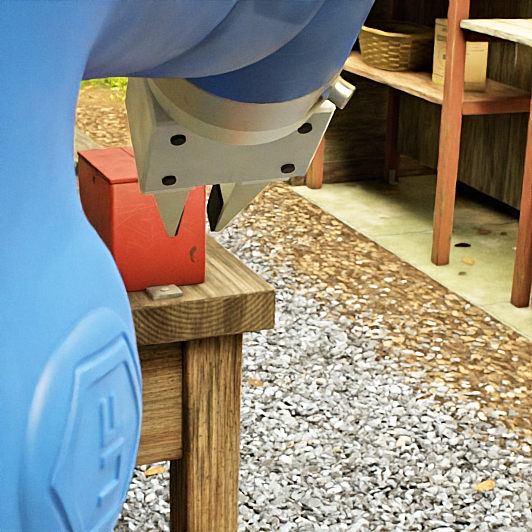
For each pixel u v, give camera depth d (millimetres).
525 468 2276
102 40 183
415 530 2121
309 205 3980
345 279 3288
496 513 2132
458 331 2937
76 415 159
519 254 3032
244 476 2273
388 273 3337
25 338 153
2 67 139
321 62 373
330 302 3130
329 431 2450
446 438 2407
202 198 899
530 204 2956
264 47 271
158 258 907
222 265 970
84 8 154
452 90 3173
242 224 3777
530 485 2227
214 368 952
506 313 3043
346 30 361
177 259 913
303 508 2199
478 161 3697
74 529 164
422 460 2331
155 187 475
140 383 184
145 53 216
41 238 157
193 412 962
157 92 423
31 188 153
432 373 2701
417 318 3015
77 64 160
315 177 4135
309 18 280
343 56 385
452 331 2937
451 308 3085
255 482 2246
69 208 167
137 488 2246
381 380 2677
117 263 897
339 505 2170
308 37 349
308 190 4140
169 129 429
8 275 150
